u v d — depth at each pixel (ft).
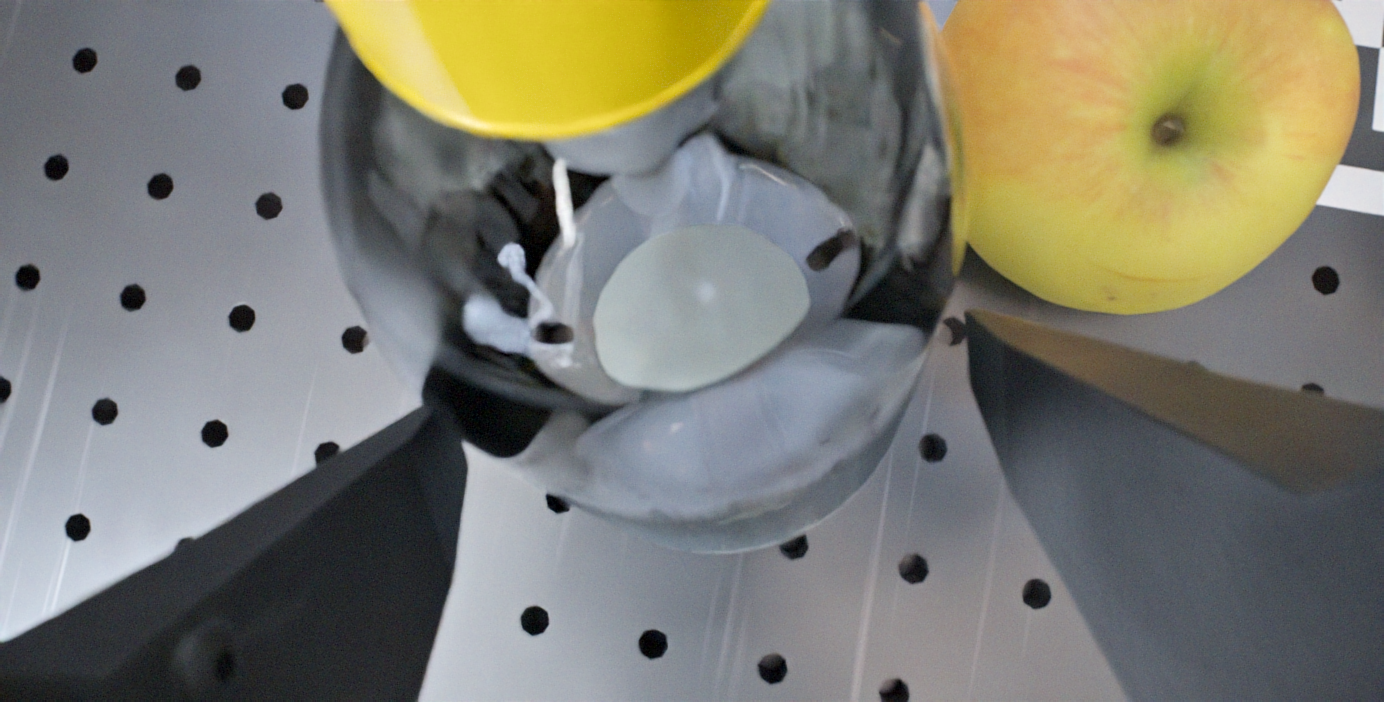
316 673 0.267
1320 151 0.490
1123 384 0.260
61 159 0.721
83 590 0.677
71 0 0.723
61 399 0.691
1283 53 0.473
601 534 0.673
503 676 0.664
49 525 0.682
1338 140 0.493
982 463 0.672
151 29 0.719
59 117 0.714
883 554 0.667
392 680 0.305
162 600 0.231
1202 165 0.502
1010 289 0.684
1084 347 0.297
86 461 0.686
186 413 0.688
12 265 0.703
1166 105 0.502
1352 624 0.180
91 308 0.698
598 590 0.669
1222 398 0.239
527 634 0.667
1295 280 0.680
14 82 0.718
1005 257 0.548
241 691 0.237
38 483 0.685
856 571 0.666
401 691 0.309
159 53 0.717
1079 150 0.484
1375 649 0.176
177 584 0.239
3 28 0.722
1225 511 0.214
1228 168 0.496
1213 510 0.219
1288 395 0.234
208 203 0.704
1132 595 0.268
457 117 0.192
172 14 0.720
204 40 0.717
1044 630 0.659
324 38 0.715
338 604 0.281
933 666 0.658
